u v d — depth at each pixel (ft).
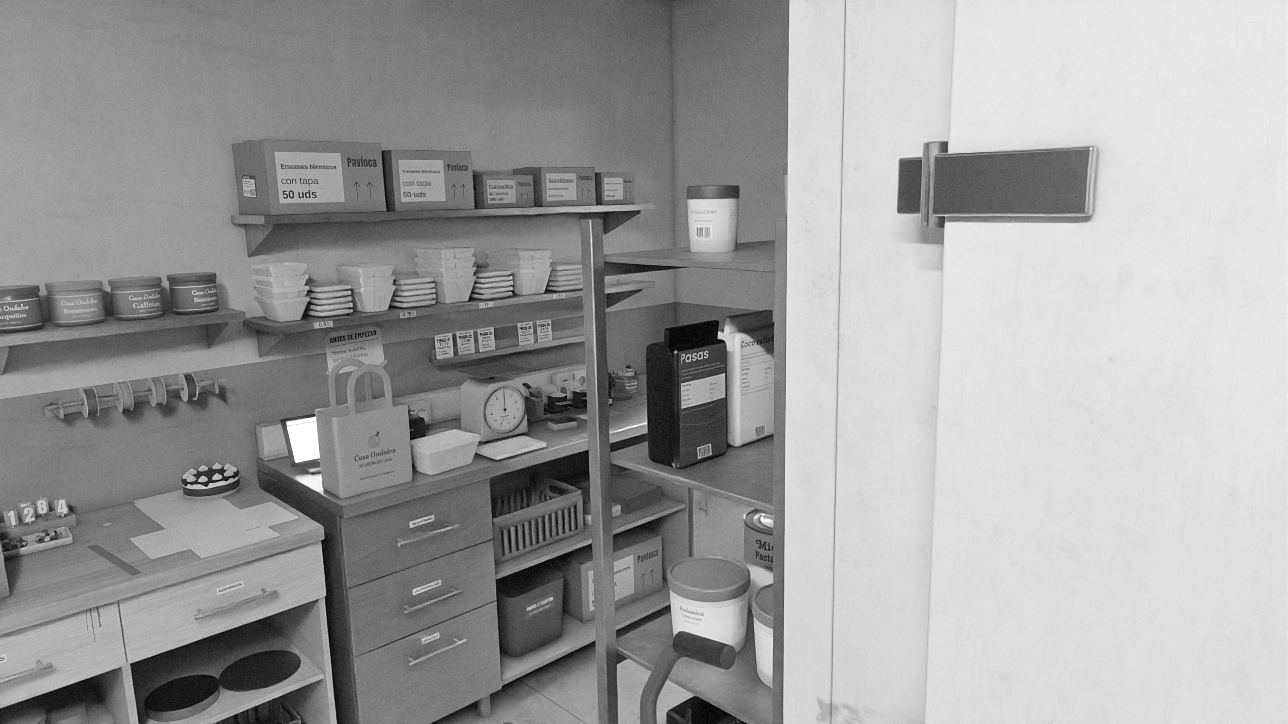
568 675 10.399
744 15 11.981
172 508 8.373
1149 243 2.355
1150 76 2.296
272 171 8.355
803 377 3.610
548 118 11.604
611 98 12.325
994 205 2.606
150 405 8.654
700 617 4.909
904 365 3.258
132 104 8.235
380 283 9.391
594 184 11.268
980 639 2.896
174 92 8.468
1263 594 2.285
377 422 8.205
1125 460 2.482
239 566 7.446
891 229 3.214
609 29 12.148
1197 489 2.360
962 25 2.636
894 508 3.383
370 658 8.364
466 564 9.013
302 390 9.711
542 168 10.690
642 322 13.295
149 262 8.494
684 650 3.808
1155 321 2.373
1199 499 2.360
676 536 11.710
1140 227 2.365
